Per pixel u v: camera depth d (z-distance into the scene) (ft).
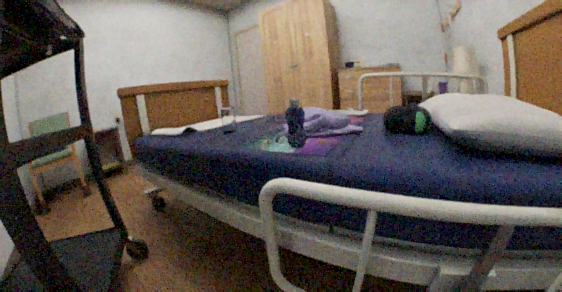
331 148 1.372
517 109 0.697
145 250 2.436
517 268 0.414
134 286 1.863
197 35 9.897
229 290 1.972
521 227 0.453
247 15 10.622
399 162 0.980
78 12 4.301
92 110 5.973
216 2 9.834
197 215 3.678
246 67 11.867
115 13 5.811
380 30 7.065
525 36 0.891
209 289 1.978
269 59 8.593
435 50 5.975
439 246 0.850
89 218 3.399
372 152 1.200
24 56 0.966
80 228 2.953
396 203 0.686
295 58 7.844
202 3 9.585
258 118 3.928
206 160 1.784
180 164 2.152
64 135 1.197
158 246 2.734
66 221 3.114
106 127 6.597
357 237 1.172
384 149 1.231
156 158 2.615
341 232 1.235
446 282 0.669
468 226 0.678
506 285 0.444
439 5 5.012
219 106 5.155
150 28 7.507
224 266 2.367
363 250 0.841
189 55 9.713
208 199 1.876
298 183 0.960
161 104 3.810
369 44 7.568
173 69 9.052
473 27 2.786
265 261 2.432
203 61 10.562
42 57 1.225
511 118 0.671
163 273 2.177
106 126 6.593
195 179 2.029
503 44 1.508
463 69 2.973
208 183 1.886
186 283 2.047
